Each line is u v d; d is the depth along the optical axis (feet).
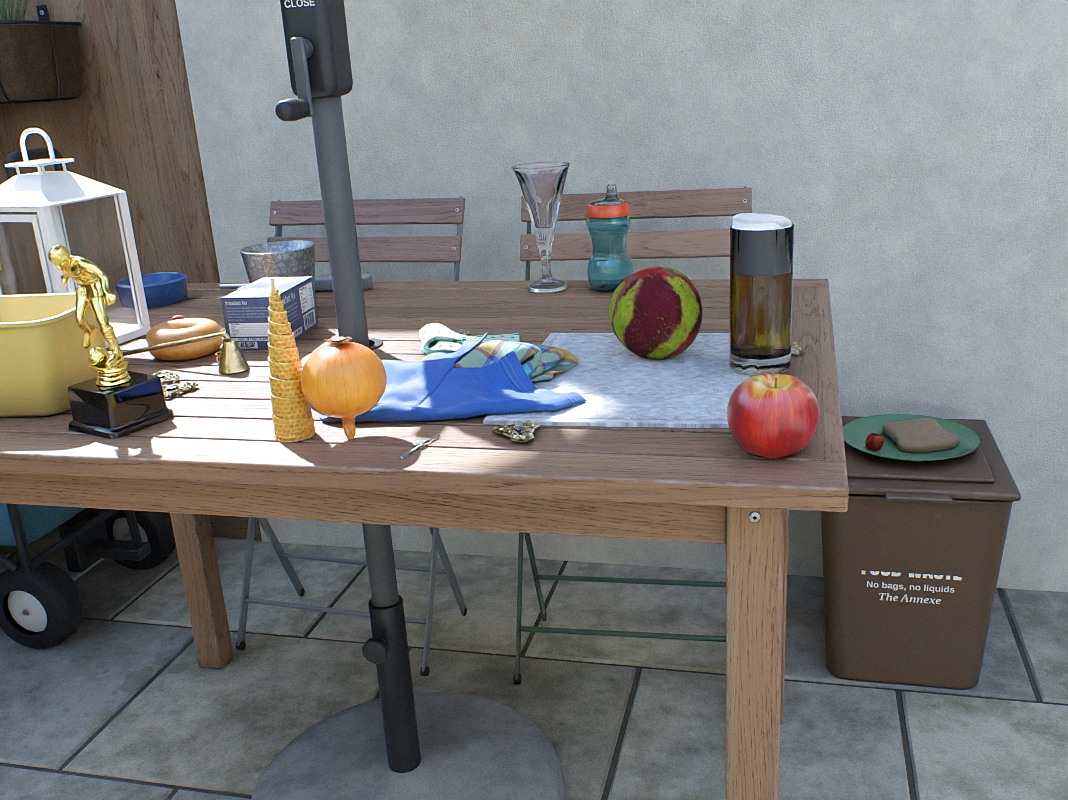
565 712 5.804
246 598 6.646
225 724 5.885
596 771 5.308
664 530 3.053
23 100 6.624
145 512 7.580
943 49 5.857
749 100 6.201
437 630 6.731
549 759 5.142
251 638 6.773
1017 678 5.859
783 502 2.717
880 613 5.711
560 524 3.132
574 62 6.377
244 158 7.130
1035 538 6.657
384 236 7.068
